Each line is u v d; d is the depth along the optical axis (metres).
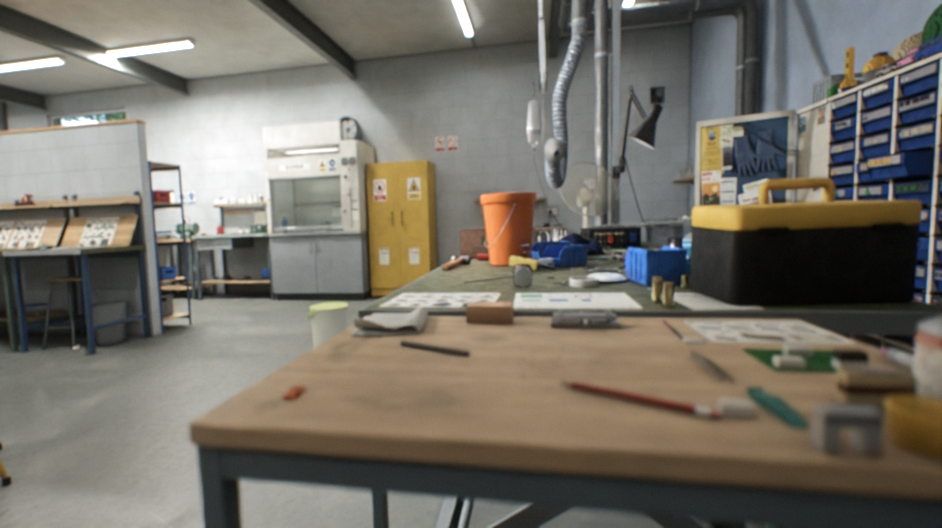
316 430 0.464
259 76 7.327
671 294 0.989
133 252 4.728
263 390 0.583
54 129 4.822
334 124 6.361
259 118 7.390
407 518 1.709
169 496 1.907
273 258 6.757
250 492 1.914
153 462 2.192
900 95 2.168
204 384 3.266
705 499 0.398
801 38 3.600
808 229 0.956
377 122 7.007
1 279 5.148
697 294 1.141
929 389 0.480
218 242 6.985
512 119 6.607
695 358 0.637
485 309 0.907
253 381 3.292
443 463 0.443
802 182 1.035
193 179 7.725
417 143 6.912
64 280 4.402
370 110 7.013
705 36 5.582
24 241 4.840
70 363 3.920
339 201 7.160
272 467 0.482
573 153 6.481
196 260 7.089
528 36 6.303
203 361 3.835
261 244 7.576
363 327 0.868
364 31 5.942
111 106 7.920
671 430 0.436
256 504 1.830
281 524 1.701
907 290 0.957
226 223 7.672
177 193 7.809
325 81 7.116
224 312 6.038
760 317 0.926
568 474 0.420
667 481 0.403
